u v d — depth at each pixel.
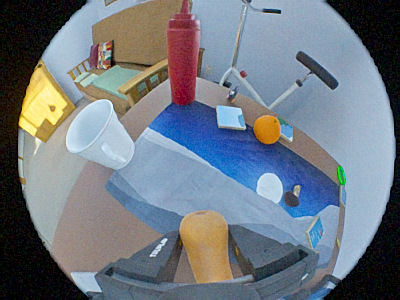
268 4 0.289
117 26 0.482
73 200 0.106
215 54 0.833
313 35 0.304
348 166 0.235
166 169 0.168
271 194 0.171
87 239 0.084
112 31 0.523
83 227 0.092
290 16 0.290
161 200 0.146
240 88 1.038
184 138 0.197
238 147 0.204
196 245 0.084
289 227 0.144
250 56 0.720
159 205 0.143
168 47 0.123
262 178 0.183
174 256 0.071
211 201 0.156
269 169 0.192
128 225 0.120
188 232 0.092
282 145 0.224
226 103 0.257
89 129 0.116
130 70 0.784
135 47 0.648
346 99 0.283
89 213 0.108
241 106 0.261
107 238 0.099
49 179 0.492
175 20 0.084
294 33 0.381
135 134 0.188
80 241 0.076
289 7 0.236
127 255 0.096
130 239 0.110
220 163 0.185
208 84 0.286
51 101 0.529
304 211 0.159
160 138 0.190
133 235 0.114
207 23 0.587
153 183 0.155
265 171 0.190
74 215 0.094
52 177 0.521
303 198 0.172
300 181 0.189
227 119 0.219
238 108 0.240
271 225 0.145
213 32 0.649
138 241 0.112
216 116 0.231
